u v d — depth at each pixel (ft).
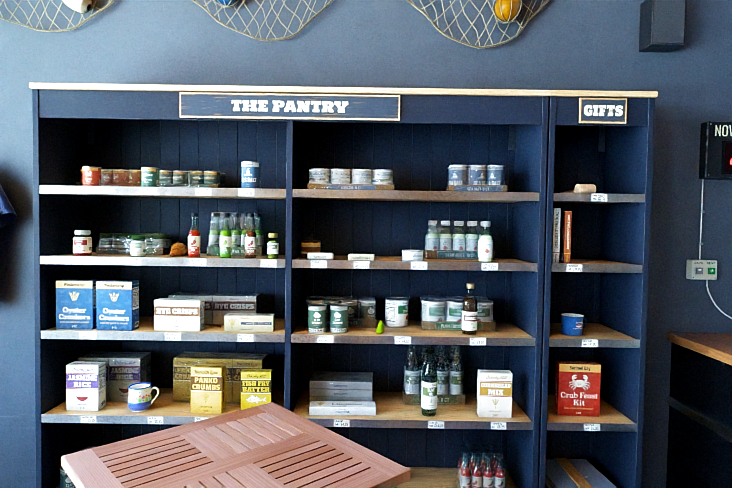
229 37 7.852
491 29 7.834
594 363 7.093
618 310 7.357
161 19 7.845
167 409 7.105
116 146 7.878
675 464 7.842
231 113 6.644
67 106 6.688
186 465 4.520
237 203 7.910
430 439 8.036
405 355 7.986
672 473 7.914
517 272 7.625
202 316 7.019
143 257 6.750
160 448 4.851
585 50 7.841
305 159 7.876
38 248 6.747
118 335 6.791
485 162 7.869
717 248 7.950
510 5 7.408
